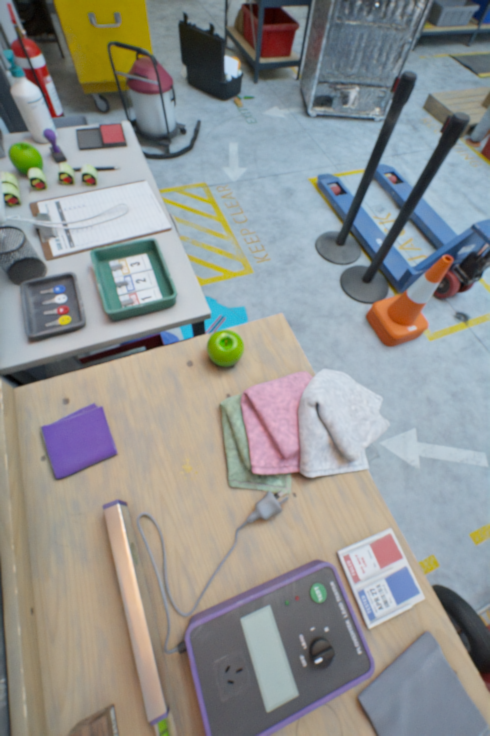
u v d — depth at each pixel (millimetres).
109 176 927
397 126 3056
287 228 2254
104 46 2314
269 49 3078
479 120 2994
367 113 2987
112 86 2582
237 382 680
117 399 641
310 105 2899
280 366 707
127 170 947
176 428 624
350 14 2399
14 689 406
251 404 611
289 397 611
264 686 417
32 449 583
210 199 2328
